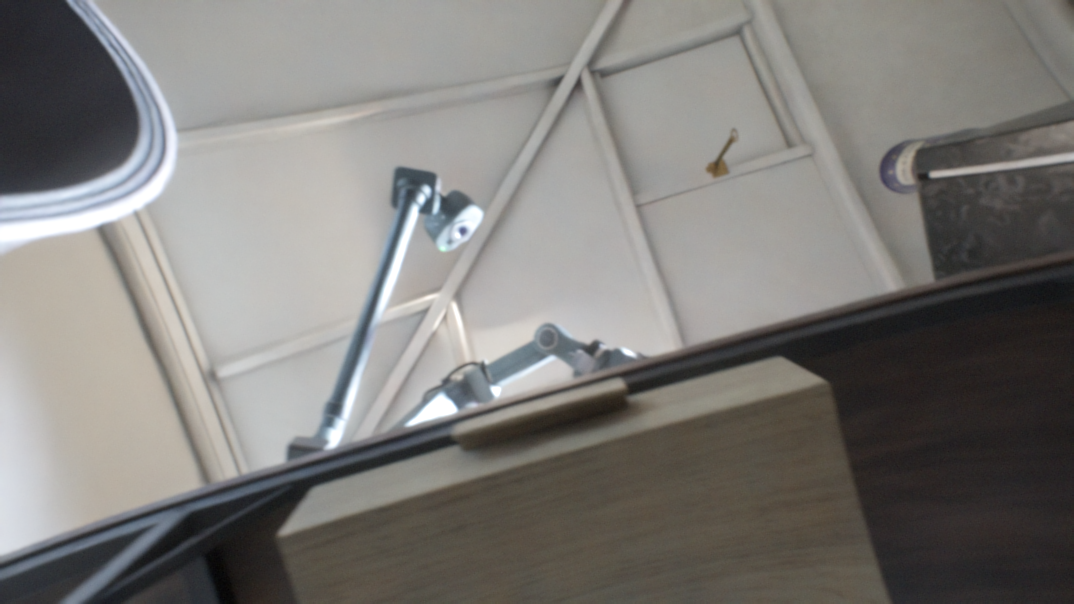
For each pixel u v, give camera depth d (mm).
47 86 547
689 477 407
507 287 2098
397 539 410
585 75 2247
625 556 415
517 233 2155
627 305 2031
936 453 511
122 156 486
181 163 1762
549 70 2210
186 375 1679
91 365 1413
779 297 1983
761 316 1972
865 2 2261
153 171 492
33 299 1338
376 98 1988
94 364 1422
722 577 418
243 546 514
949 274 1342
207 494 506
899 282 1900
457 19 2112
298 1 1889
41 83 548
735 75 2291
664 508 410
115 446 1415
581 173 2196
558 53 2290
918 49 2184
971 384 502
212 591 497
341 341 1956
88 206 415
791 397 399
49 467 1270
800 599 421
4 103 541
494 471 405
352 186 1967
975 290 475
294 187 1891
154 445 1526
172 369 1623
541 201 2181
